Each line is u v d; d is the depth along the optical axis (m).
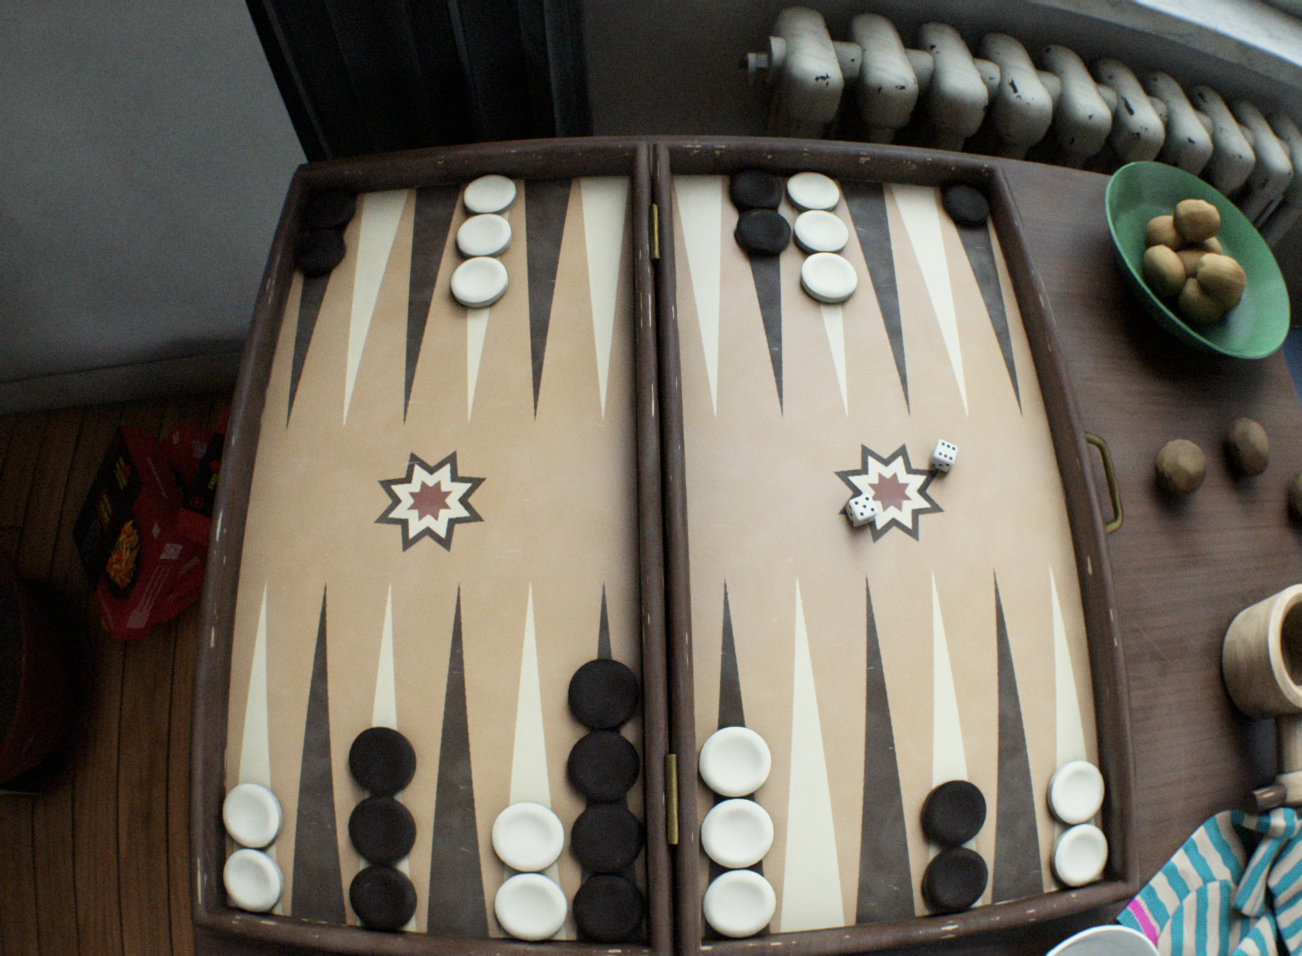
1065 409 0.411
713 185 0.488
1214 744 0.370
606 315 0.452
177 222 0.805
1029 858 0.346
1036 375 0.442
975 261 0.471
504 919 0.332
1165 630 0.395
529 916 0.334
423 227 0.476
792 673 0.382
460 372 0.439
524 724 0.373
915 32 0.612
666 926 0.319
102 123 0.631
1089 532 0.388
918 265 0.468
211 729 0.352
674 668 0.361
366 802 0.350
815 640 0.388
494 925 0.338
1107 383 0.451
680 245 0.470
